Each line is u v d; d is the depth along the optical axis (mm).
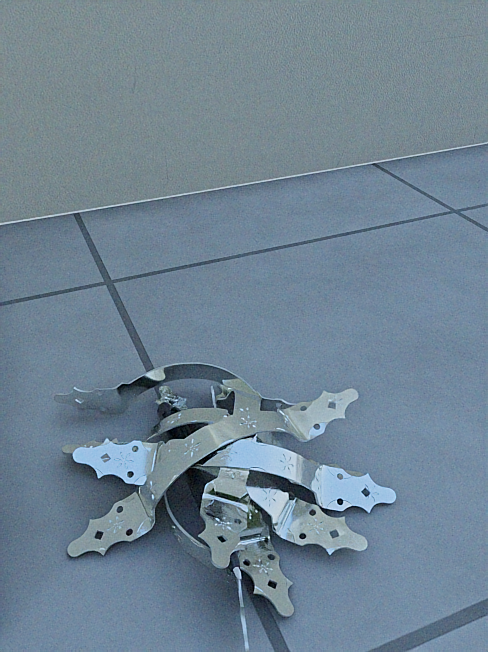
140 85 680
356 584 328
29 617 315
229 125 743
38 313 548
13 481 389
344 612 315
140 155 720
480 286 577
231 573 323
